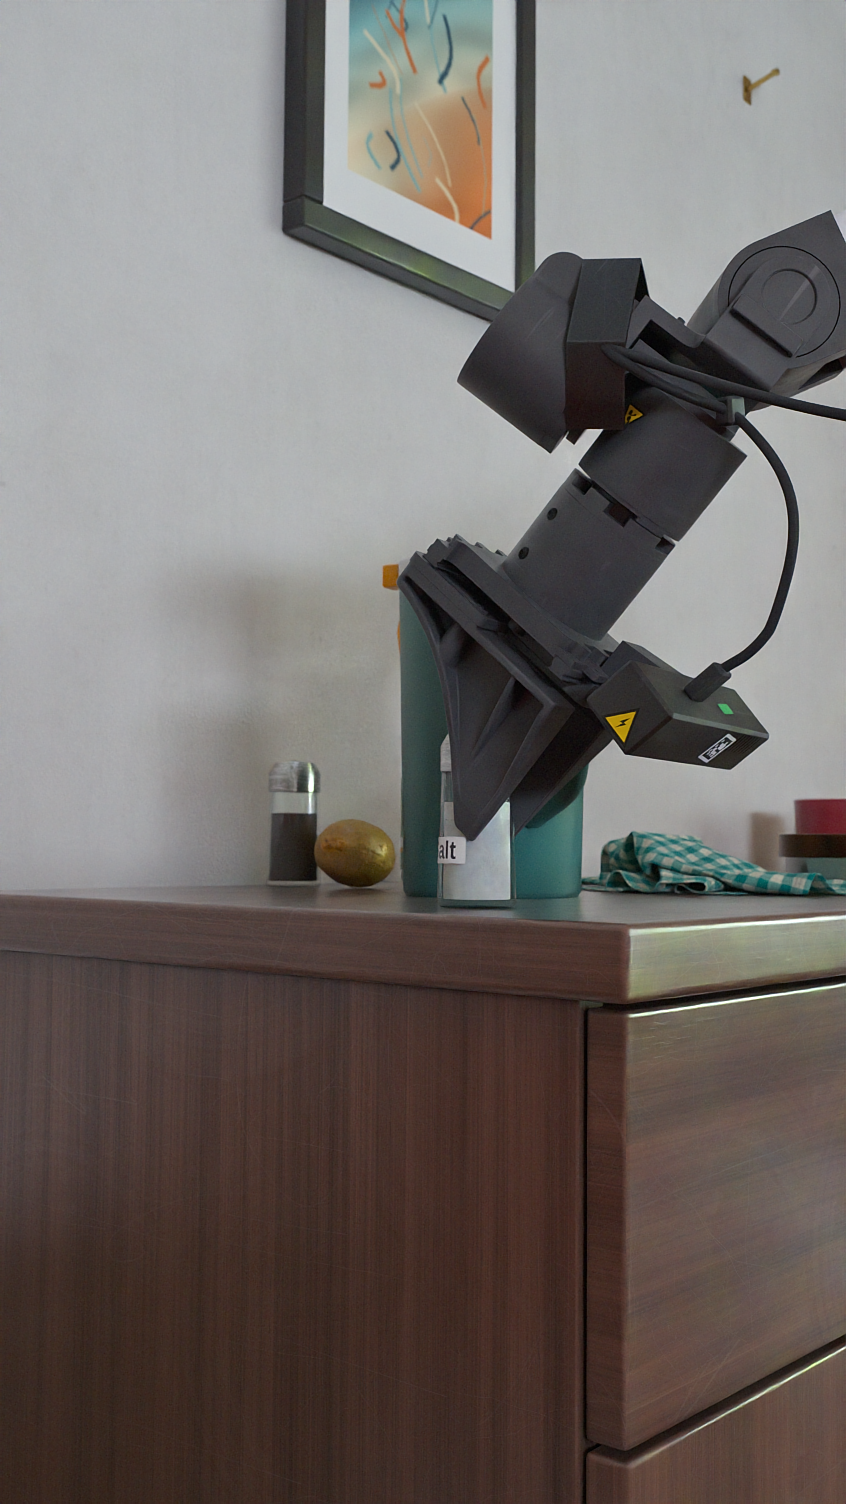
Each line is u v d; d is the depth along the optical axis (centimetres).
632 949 57.5
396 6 119.4
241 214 108.2
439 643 68.7
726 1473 63.2
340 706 114.3
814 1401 69.3
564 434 67.3
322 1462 67.3
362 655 116.3
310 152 110.6
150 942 74.7
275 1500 69.0
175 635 102.4
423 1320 64.0
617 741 61.3
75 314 97.0
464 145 125.4
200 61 105.8
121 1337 76.4
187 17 105.0
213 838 104.3
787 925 66.9
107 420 98.6
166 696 101.6
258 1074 71.1
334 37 113.9
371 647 117.1
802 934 67.9
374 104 117.1
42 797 93.9
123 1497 75.7
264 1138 70.7
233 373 107.2
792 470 171.1
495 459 129.7
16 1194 82.6
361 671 116.2
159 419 101.9
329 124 113.2
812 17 178.7
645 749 61.7
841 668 178.9
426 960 63.4
